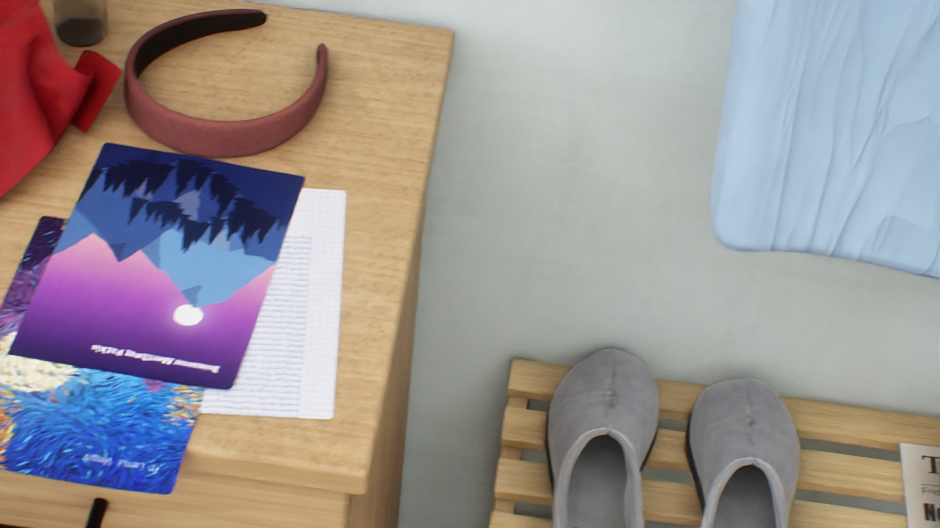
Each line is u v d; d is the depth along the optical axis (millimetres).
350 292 1272
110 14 1458
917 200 1366
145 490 1153
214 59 1430
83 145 1353
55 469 1163
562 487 1566
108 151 1349
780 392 1747
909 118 1316
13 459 1164
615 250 1643
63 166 1336
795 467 1617
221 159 1353
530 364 1733
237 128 1336
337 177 1349
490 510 1927
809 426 1706
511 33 1489
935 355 1688
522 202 1616
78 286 1255
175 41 1430
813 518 1633
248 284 1267
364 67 1437
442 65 1445
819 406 1724
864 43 1274
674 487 1646
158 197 1320
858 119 1322
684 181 1577
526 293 1695
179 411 1187
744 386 1673
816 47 1265
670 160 1562
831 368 1716
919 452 1692
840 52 1276
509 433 1674
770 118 1295
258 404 1197
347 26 1470
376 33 1466
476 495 1912
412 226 1321
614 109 1531
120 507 1241
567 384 1664
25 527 1216
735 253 1629
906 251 1403
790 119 1305
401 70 1438
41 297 1246
